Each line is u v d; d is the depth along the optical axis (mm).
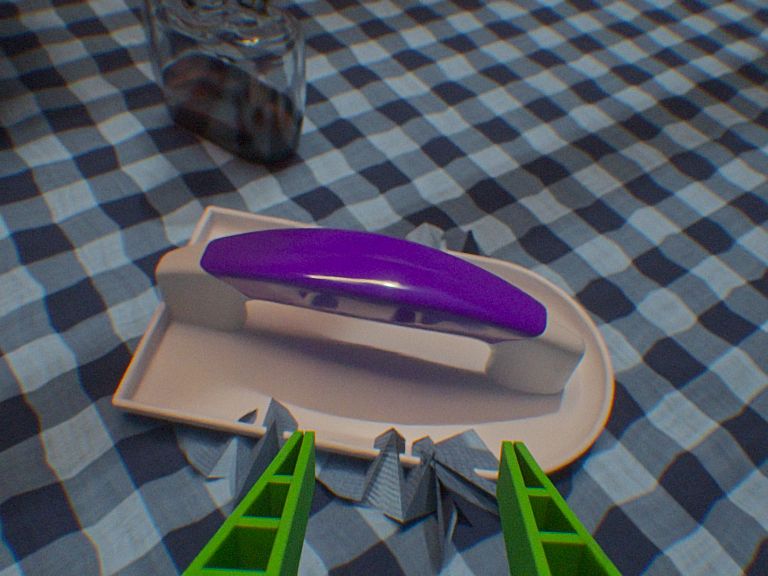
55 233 233
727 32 376
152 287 222
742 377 223
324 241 183
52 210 239
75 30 313
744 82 343
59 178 250
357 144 280
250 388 198
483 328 180
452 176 273
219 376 200
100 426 189
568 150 292
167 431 190
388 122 292
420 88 311
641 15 378
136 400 191
